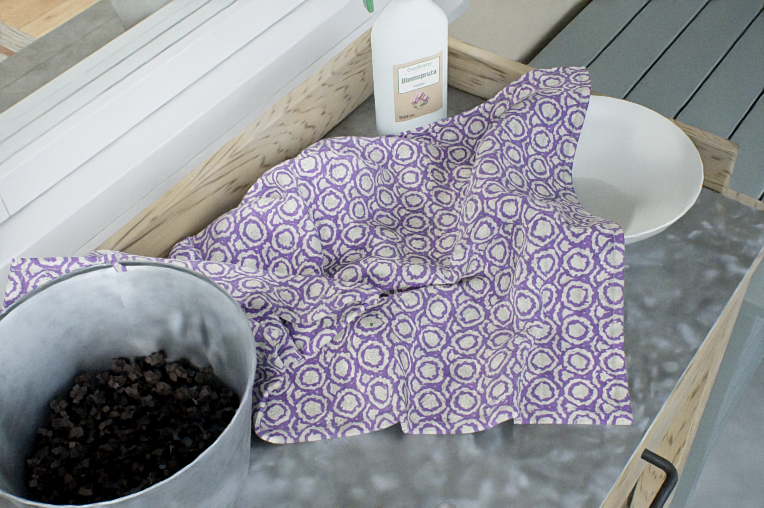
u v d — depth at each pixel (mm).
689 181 881
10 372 720
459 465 750
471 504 727
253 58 1059
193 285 732
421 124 1007
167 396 786
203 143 1018
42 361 746
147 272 740
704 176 944
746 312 1184
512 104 997
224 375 771
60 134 906
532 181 904
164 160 978
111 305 757
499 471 745
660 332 831
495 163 882
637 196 932
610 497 736
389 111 984
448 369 808
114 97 942
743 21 1560
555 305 833
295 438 768
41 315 731
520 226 837
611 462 746
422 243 909
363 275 848
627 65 1492
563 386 791
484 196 853
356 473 749
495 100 1016
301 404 791
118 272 740
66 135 909
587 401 781
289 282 842
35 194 908
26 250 873
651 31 1552
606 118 954
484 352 815
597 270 819
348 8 1135
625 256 894
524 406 780
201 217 911
